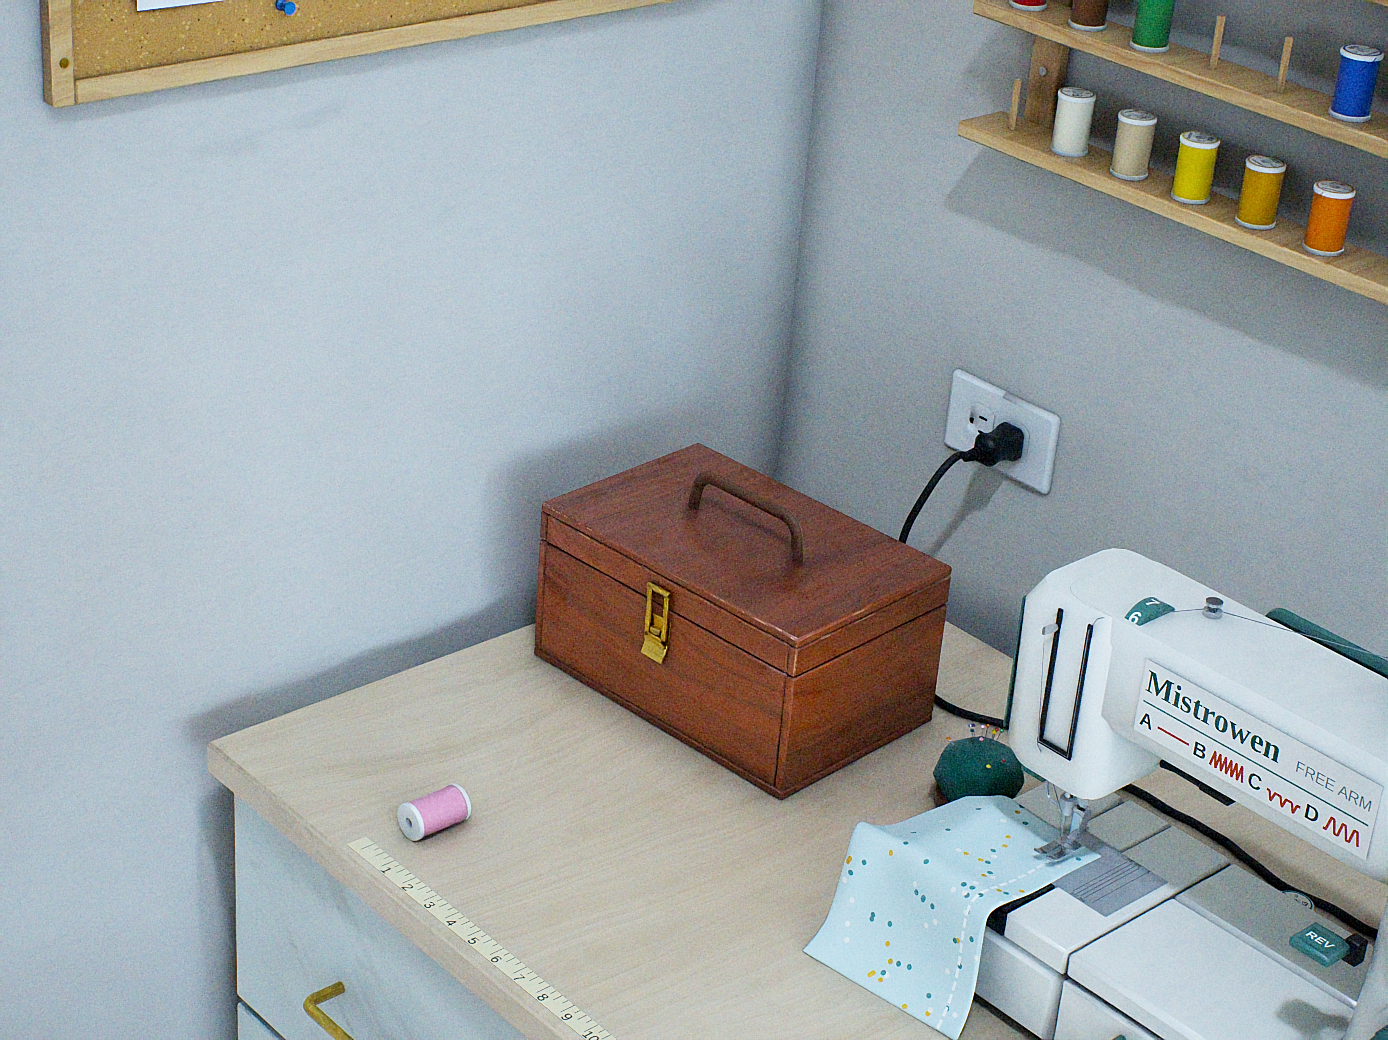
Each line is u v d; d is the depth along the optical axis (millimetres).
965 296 2040
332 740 1883
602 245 2015
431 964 1727
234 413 1831
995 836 1679
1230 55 1783
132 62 1648
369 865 1746
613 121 1970
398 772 1851
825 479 2228
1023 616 1591
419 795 1826
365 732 1895
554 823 1807
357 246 1847
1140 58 1766
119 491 1789
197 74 1679
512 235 1946
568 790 1846
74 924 1922
